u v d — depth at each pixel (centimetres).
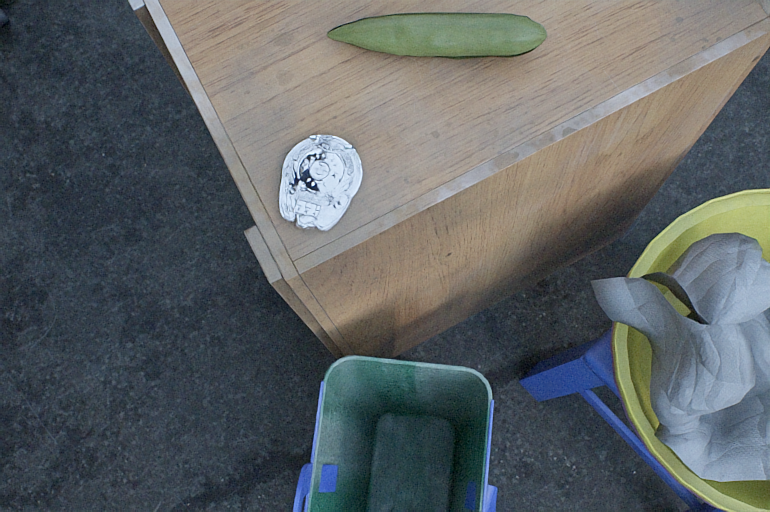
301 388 123.4
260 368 124.6
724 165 127.3
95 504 121.4
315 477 79.7
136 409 124.5
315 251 63.7
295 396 123.2
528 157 64.7
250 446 121.8
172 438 123.0
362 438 108.9
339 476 93.4
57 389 126.1
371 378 92.6
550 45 66.6
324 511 86.0
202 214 131.5
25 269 131.4
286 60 68.0
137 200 133.0
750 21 65.9
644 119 71.1
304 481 72.8
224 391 124.2
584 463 117.8
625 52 66.0
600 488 116.8
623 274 124.2
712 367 68.9
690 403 71.9
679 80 65.7
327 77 67.4
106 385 125.7
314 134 66.2
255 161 66.0
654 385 76.3
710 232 86.6
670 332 75.3
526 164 66.2
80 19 142.2
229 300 127.7
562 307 123.6
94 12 142.3
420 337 118.9
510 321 123.6
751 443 75.0
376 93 66.7
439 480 118.3
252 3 69.6
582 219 97.9
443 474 118.4
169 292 128.7
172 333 127.0
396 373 87.2
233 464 121.4
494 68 66.5
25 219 133.6
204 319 127.2
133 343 127.1
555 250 108.0
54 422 124.9
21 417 125.5
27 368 127.3
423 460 119.1
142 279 129.6
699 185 126.8
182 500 120.6
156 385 125.2
